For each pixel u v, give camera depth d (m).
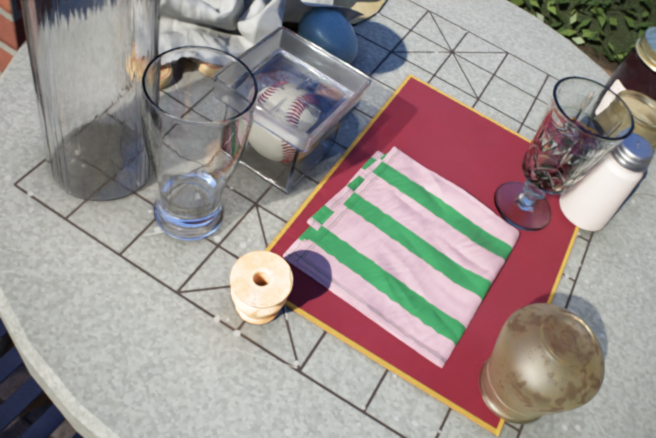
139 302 0.527
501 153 0.723
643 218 0.717
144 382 0.488
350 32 0.718
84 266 0.535
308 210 0.617
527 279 0.624
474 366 0.554
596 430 0.545
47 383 0.478
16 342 0.497
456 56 0.819
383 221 0.622
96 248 0.547
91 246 0.547
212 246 0.574
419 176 0.666
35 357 0.483
